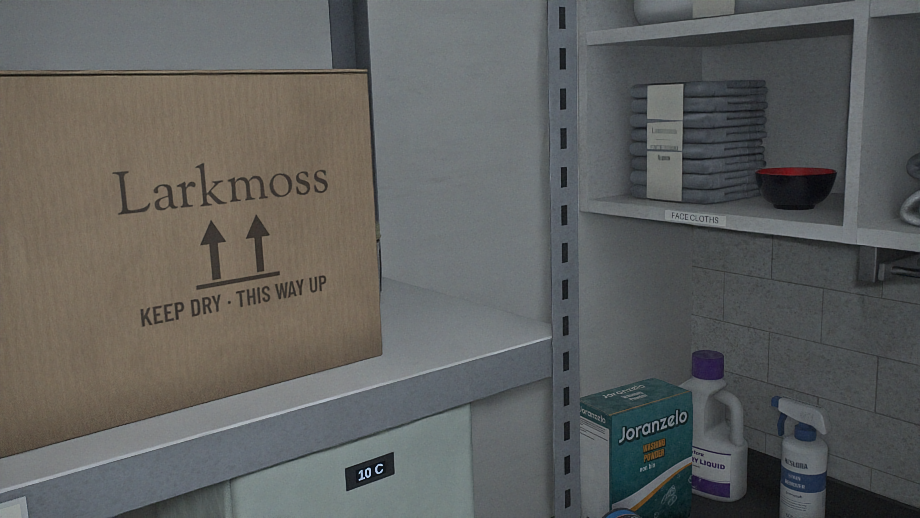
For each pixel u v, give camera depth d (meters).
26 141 0.570
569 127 0.805
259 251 0.691
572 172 0.815
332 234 0.736
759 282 1.534
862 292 1.382
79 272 0.602
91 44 0.921
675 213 1.268
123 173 0.613
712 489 1.514
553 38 0.777
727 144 1.304
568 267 0.829
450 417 0.866
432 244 1.246
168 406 0.657
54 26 0.897
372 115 1.107
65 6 0.901
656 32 1.250
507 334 0.843
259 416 0.645
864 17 1.001
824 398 1.463
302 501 0.768
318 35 1.089
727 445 1.497
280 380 0.719
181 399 0.664
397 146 1.186
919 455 1.345
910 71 1.080
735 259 1.569
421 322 0.899
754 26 1.120
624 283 1.530
